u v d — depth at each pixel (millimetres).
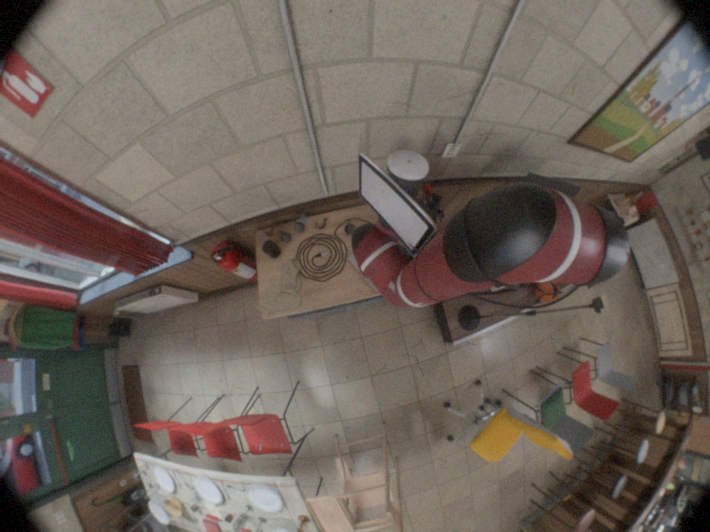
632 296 1704
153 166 386
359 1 186
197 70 225
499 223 130
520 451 1238
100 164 257
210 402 1452
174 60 177
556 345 1591
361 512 1113
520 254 121
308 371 1602
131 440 1118
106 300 1039
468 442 1346
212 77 258
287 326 1721
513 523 859
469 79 388
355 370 1610
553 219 98
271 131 476
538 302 1562
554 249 106
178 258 913
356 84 396
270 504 648
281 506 640
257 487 685
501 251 133
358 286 872
